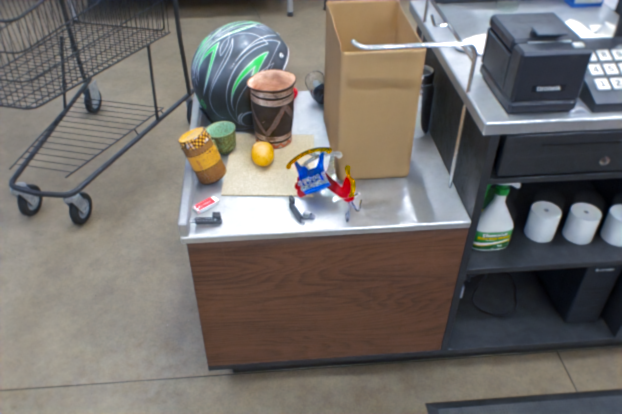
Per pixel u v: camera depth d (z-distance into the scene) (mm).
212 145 1416
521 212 1671
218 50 1536
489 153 1243
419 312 1557
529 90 1174
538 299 1818
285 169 1512
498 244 1533
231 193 1436
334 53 1408
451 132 1468
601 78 1242
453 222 1357
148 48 2413
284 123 1536
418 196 1431
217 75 1538
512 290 1848
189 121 2783
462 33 1535
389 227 1348
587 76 1244
